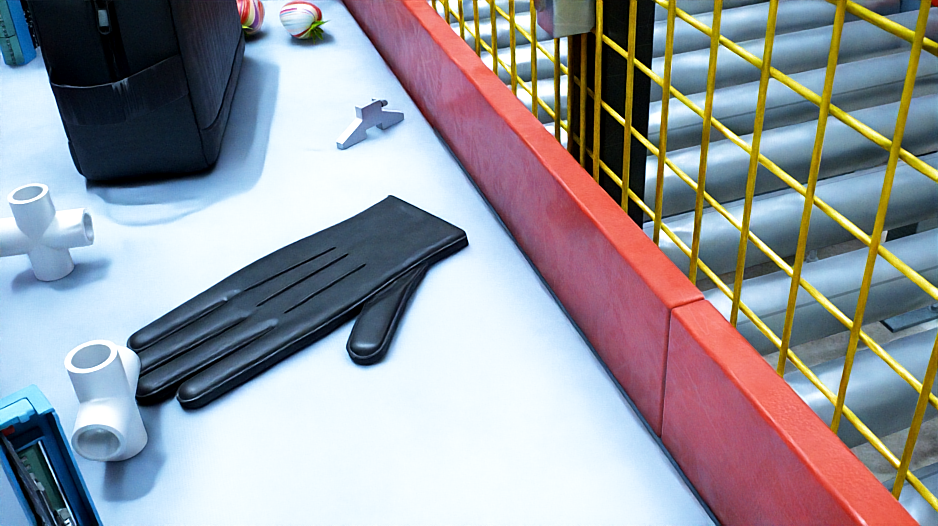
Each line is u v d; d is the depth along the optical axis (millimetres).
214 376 548
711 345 440
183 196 748
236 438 522
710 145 1206
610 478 491
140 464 507
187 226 710
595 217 537
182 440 522
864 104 1400
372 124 826
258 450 514
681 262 1035
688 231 1043
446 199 735
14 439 402
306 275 631
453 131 787
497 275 647
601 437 516
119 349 520
